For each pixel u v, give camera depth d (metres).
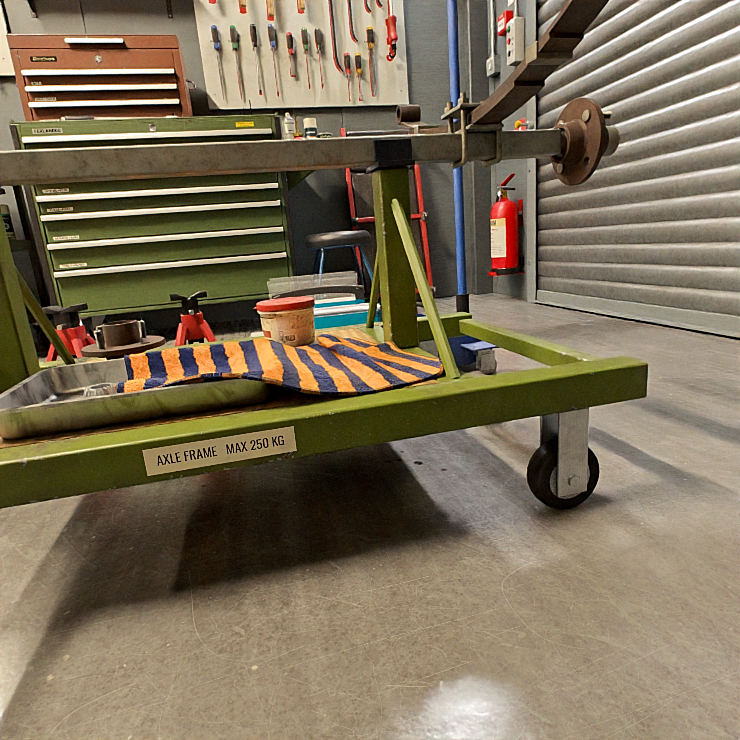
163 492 0.858
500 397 0.624
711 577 0.550
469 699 0.431
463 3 2.810
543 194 2.446
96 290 2.217
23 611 0.589
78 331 1.251
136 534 0.734
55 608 0.590
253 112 2.686
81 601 0.598
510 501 0.738
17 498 0.517
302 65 2.665
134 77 2.185
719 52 1.498
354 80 2.741
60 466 0.520
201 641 0.521
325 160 0.774
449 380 0.661
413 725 0.412
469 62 2.849
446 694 0.437
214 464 0.557
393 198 0.806
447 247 3.105
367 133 2.813
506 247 2.707
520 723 0.406
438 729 0.407
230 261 2.294
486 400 0.620
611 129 0.874
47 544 0.727
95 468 0.528
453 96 1.332
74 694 0.469
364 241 2.388
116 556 0.683
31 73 2.075
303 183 2.825
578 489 0.687
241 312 2.901
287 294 1.961
